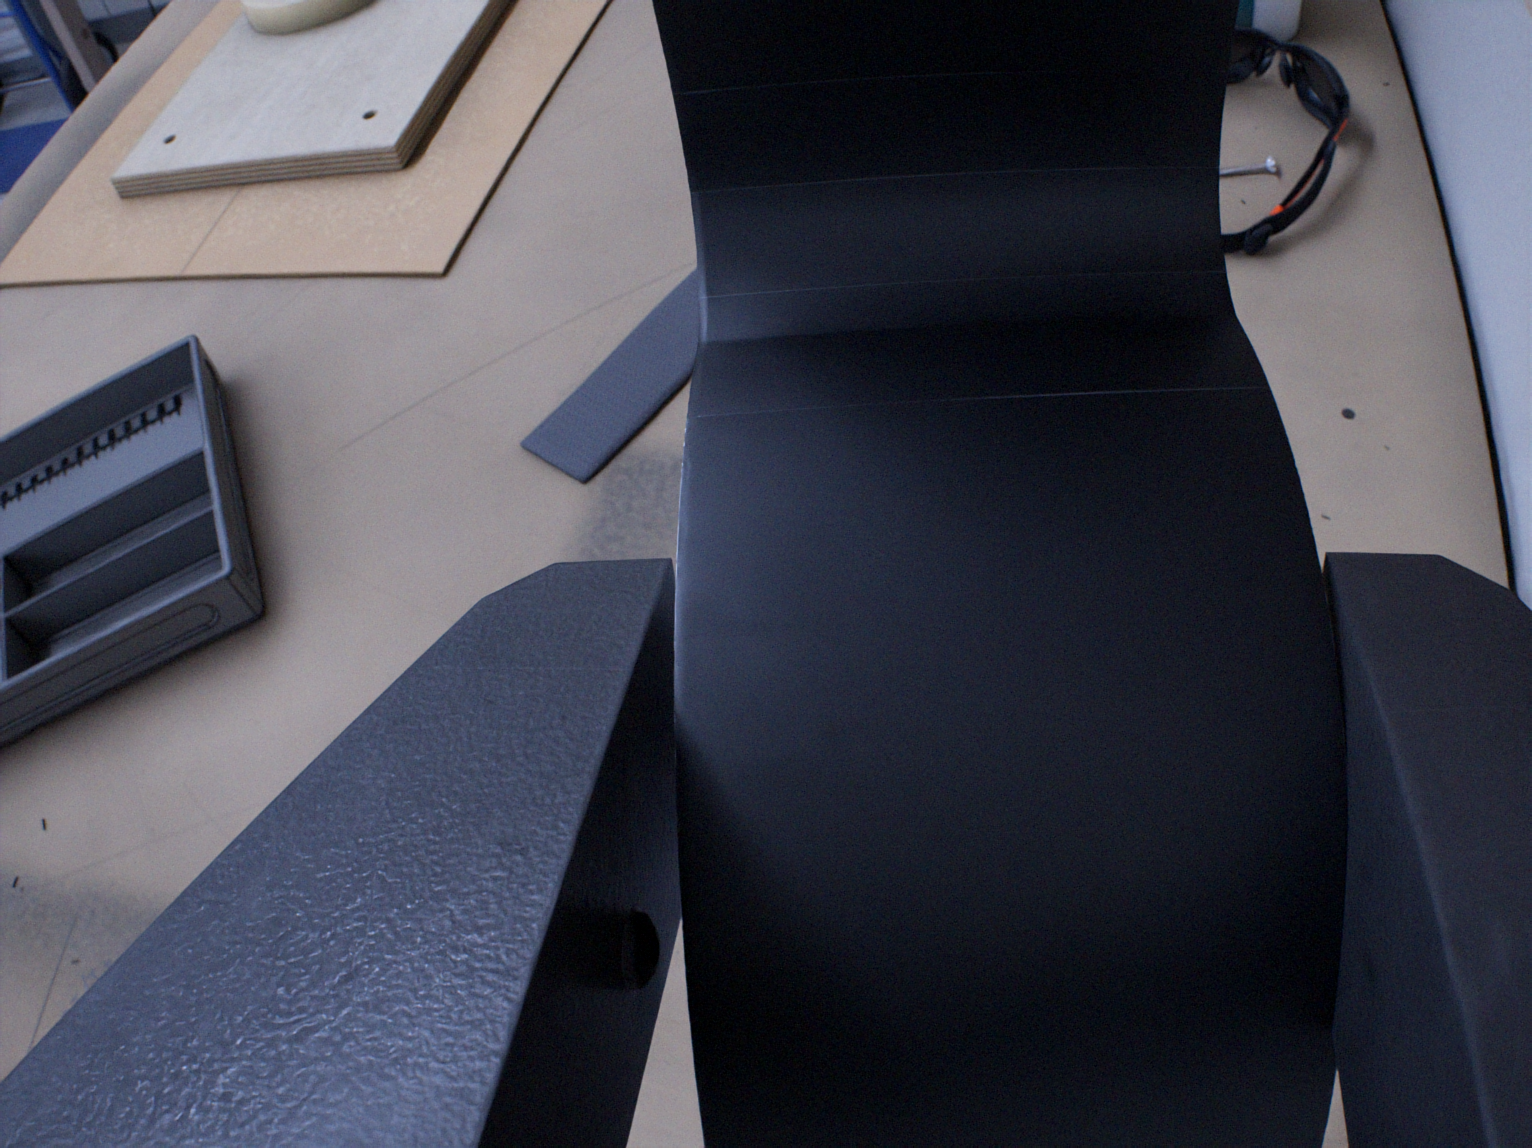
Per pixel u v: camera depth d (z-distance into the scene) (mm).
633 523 525
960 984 91
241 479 575
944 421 105
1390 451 493
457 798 85
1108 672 93
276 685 507
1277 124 617
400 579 527
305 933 76
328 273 646
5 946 455
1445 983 65
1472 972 63
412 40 740
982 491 100
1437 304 534
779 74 107
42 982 444
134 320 662
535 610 102
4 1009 439
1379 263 552
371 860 81
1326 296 544
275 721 497
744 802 94
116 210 727
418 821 84
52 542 536
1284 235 569
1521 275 471
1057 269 116
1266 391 103
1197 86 105
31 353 666
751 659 96
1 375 661
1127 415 103
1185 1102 91
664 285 602
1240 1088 91
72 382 642
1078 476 100
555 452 549
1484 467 482
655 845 100
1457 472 483
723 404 109
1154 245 115
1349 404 509
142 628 496
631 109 690
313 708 498
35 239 731
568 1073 78
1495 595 90
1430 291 539
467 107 713
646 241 622
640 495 533
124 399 592
